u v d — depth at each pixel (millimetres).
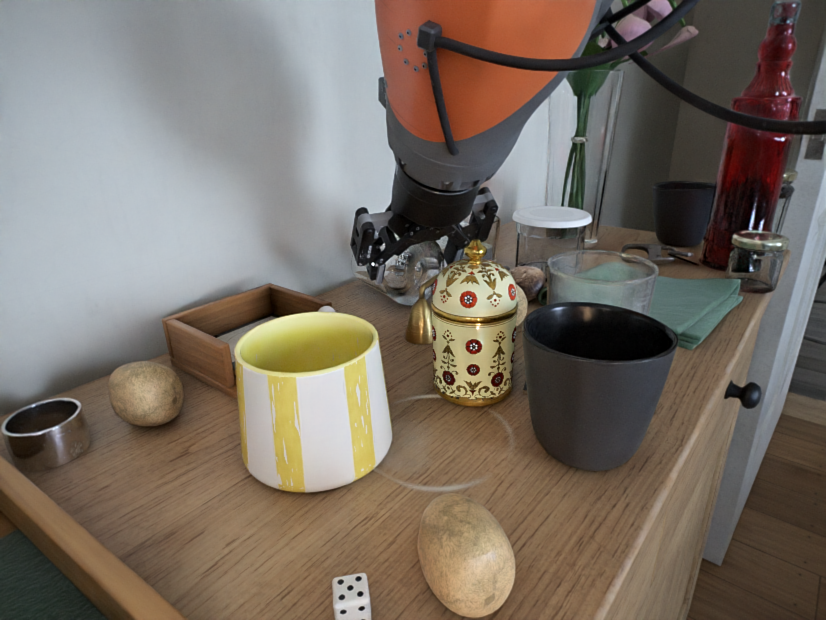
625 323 346
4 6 368
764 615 1116
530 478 321
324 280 663
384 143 692
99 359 471
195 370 443
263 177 561
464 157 370
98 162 435
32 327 425
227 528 290
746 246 583
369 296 618
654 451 342
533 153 1016
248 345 334
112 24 421
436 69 297
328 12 578
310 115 590
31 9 380
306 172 603
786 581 1191
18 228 403
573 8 284
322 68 589
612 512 294
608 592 248
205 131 500
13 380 423
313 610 242
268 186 568
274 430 296
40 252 417
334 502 306
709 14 1598
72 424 344
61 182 418
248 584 256
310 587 254
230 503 308
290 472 303
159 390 361
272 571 263
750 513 1382
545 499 305
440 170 384
